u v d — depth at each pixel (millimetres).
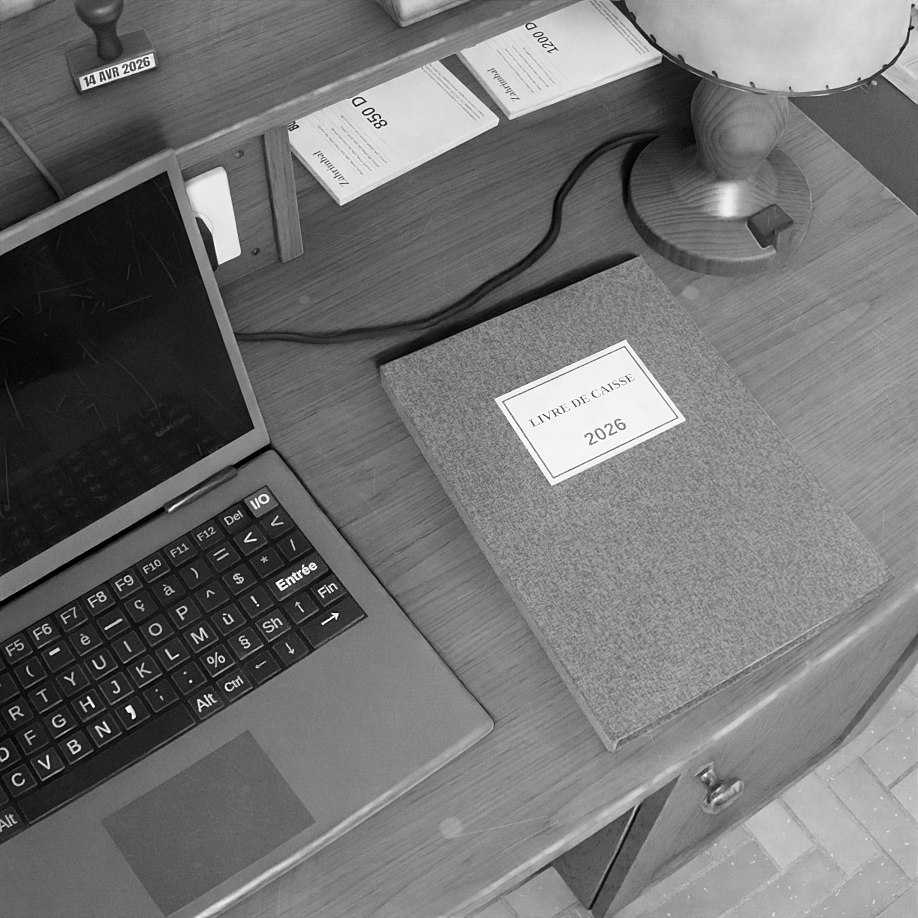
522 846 657
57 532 716
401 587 759
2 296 630
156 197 667
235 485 780
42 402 673
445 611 751
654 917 1301
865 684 1138
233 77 816
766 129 879
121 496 737
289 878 635
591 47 1079
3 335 640
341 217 952
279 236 898
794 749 1160
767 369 882
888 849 1358
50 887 601
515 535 763
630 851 998
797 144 1030
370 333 877
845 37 747
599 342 862
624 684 703
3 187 743
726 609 737
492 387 834
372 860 646
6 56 819
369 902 630
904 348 900
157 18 851
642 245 950
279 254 916
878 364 889
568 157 1006
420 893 635
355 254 929
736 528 774
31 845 616
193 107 796
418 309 900
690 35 763
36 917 589
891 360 892
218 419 761
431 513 795
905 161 1103
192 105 797
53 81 806
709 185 933
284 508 772
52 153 763
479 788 679
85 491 717
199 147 779
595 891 1166
